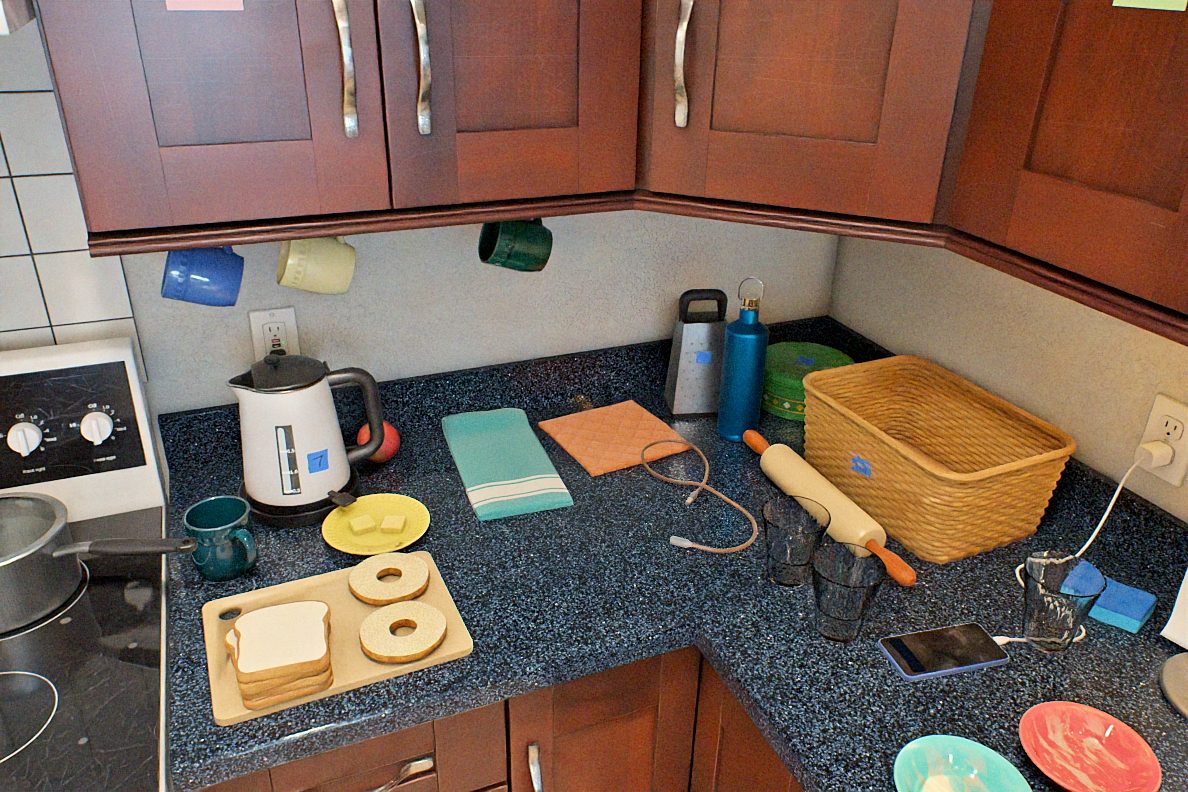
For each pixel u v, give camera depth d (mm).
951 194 1130
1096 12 914
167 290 1208
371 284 1510
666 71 1180
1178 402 1230
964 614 1218
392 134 1105
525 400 1699
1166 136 867
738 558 1317
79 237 1306
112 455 1347
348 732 1036
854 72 1105
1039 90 977
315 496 1364
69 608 1189
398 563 1240
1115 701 1084
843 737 1024
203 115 1026
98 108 976
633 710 1255
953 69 1055
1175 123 858
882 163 1126
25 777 952
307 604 1109
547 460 1542
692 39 1151
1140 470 1302
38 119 1228
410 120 1106
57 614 1178
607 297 1697
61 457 1321
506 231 1359
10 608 1134
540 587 1248
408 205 1149
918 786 953
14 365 1263
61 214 1285
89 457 1336
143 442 1360
